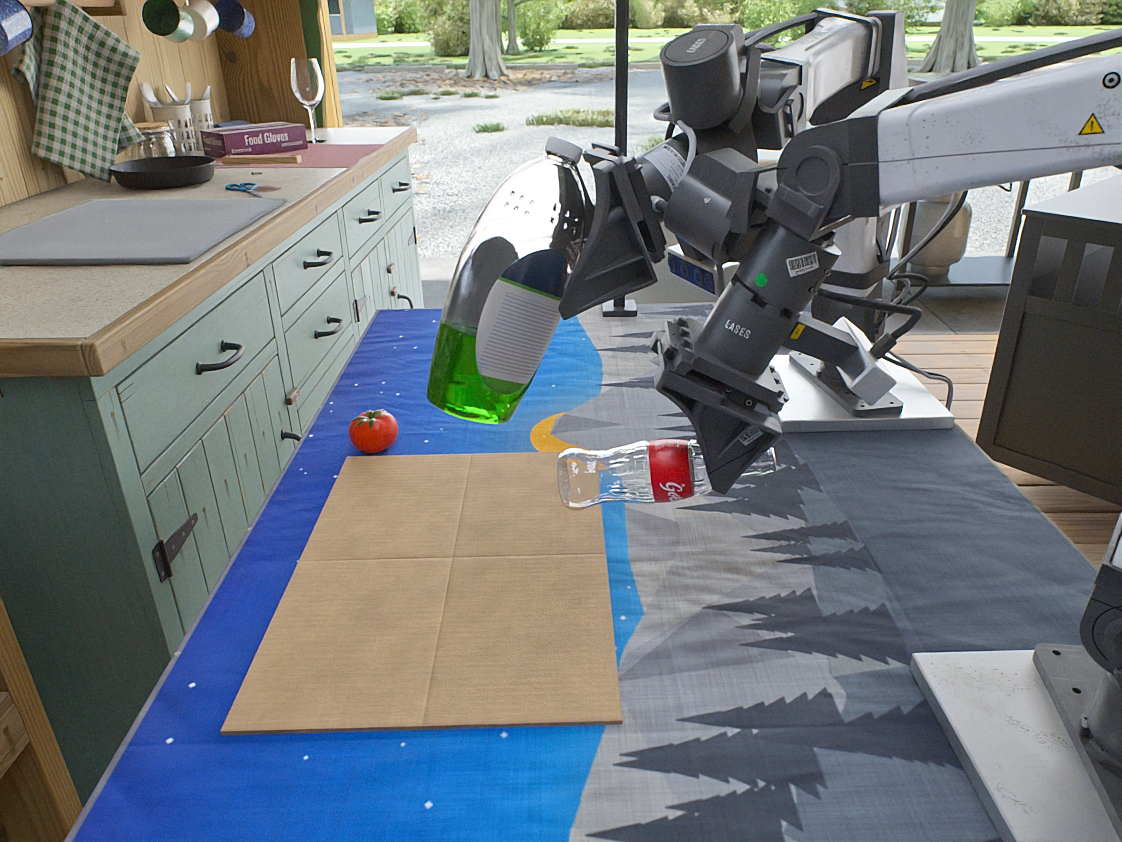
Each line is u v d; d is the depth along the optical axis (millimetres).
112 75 1824
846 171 514
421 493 913
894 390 1107
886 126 490
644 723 620
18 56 1670
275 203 1621
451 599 747
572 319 1432
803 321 609
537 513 873
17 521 1098
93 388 1013
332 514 877
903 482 927
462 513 875
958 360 3241
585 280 655
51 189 1825
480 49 16556
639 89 14447
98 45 1785
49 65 1722
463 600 746
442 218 5620
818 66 749
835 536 835
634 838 534
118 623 1170
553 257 638
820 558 802
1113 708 535
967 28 15381
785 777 574
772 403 608
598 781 574
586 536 834
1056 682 613
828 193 518
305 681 658
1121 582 493
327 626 717
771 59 715
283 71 2672
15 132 1711
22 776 1081
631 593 758
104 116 1836
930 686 627
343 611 734
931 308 3799
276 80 2684
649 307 1484
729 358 602
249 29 2426
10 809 1109
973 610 730
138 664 1202
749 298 585
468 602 743
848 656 680
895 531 841
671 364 610
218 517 1350
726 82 623
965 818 543
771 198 559
